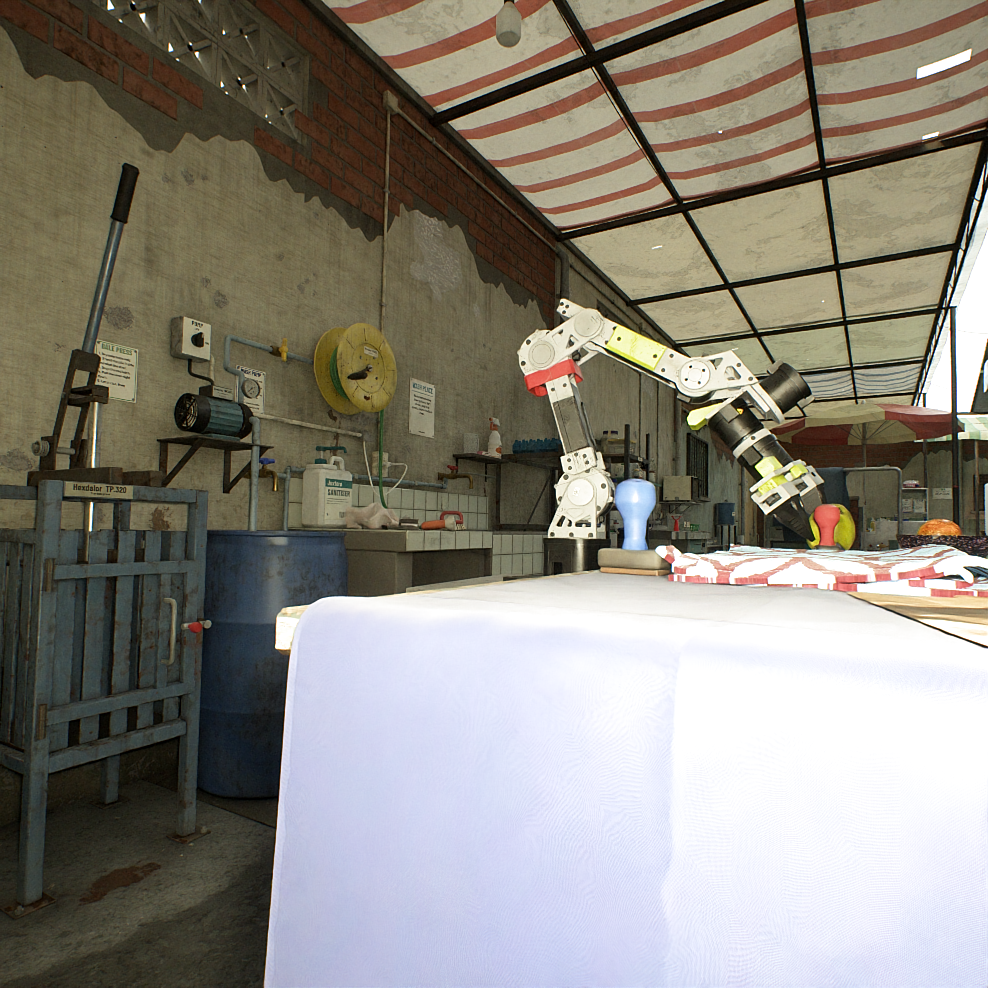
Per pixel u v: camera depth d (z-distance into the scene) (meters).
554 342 1.011
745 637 0.174
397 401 3.136
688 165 3.809
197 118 2.217
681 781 0.162
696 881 0.157
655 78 3.093
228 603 1.910
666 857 0.161
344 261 2.830
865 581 0.356
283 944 0.225
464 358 3.653
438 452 3.428
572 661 0.184
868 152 3.677
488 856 0.188
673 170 3.891
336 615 0.236
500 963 0.182
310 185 2.661
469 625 0.208
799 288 5.721
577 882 0.173
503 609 0.250
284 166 2.544
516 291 4.189
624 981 0.162
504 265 4.049
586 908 0.171
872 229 4.571
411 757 0.206
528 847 0.182
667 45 2.895
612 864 0.169
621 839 0.168
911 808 0.139
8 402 1.728
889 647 0.177
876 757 0.143
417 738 0.206
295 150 2.593
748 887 0.152
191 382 2.191
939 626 0.217
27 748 1.366
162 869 1.507
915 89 3.102
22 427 1.755
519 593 0.319
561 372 1.011
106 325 1.950
